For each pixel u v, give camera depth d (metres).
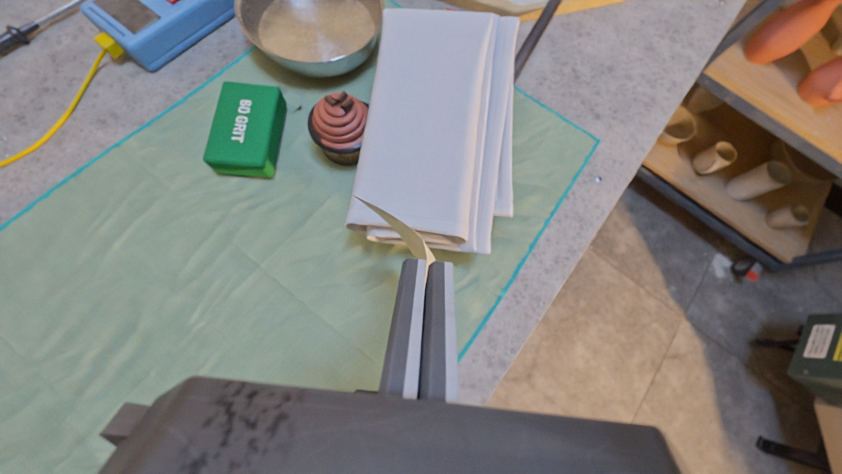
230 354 0.266
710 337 1.218
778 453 1.066
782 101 0.834
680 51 0.414
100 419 0.245
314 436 0.052
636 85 0.391
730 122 1.257
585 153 0.355
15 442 0.236
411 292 0.100
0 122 0.301
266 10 0.349
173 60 0.337
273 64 0.346
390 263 0.300
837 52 0.898
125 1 0.310
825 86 0.786
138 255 0.280
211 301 0.276
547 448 0.055
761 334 1.242
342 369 0.271
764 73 0.855
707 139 1.222
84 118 0.310
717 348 1.209
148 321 0.267
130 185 0.296
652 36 0.416
